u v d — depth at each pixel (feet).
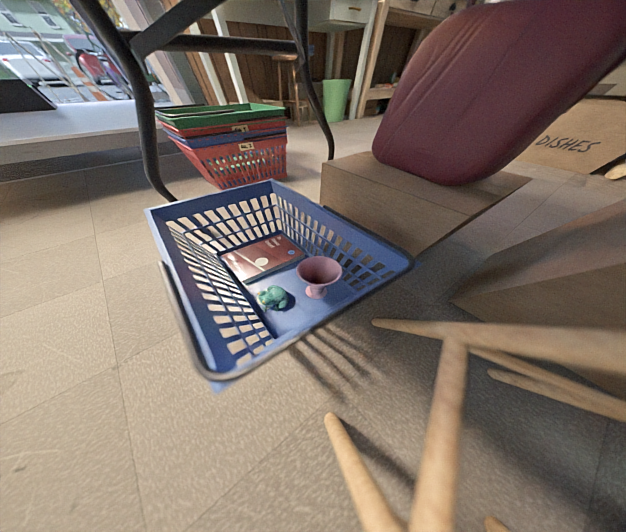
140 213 1.952
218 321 1.092
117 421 0.780
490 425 0.761
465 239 1.603
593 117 2.265
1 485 0.661
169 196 1.234
